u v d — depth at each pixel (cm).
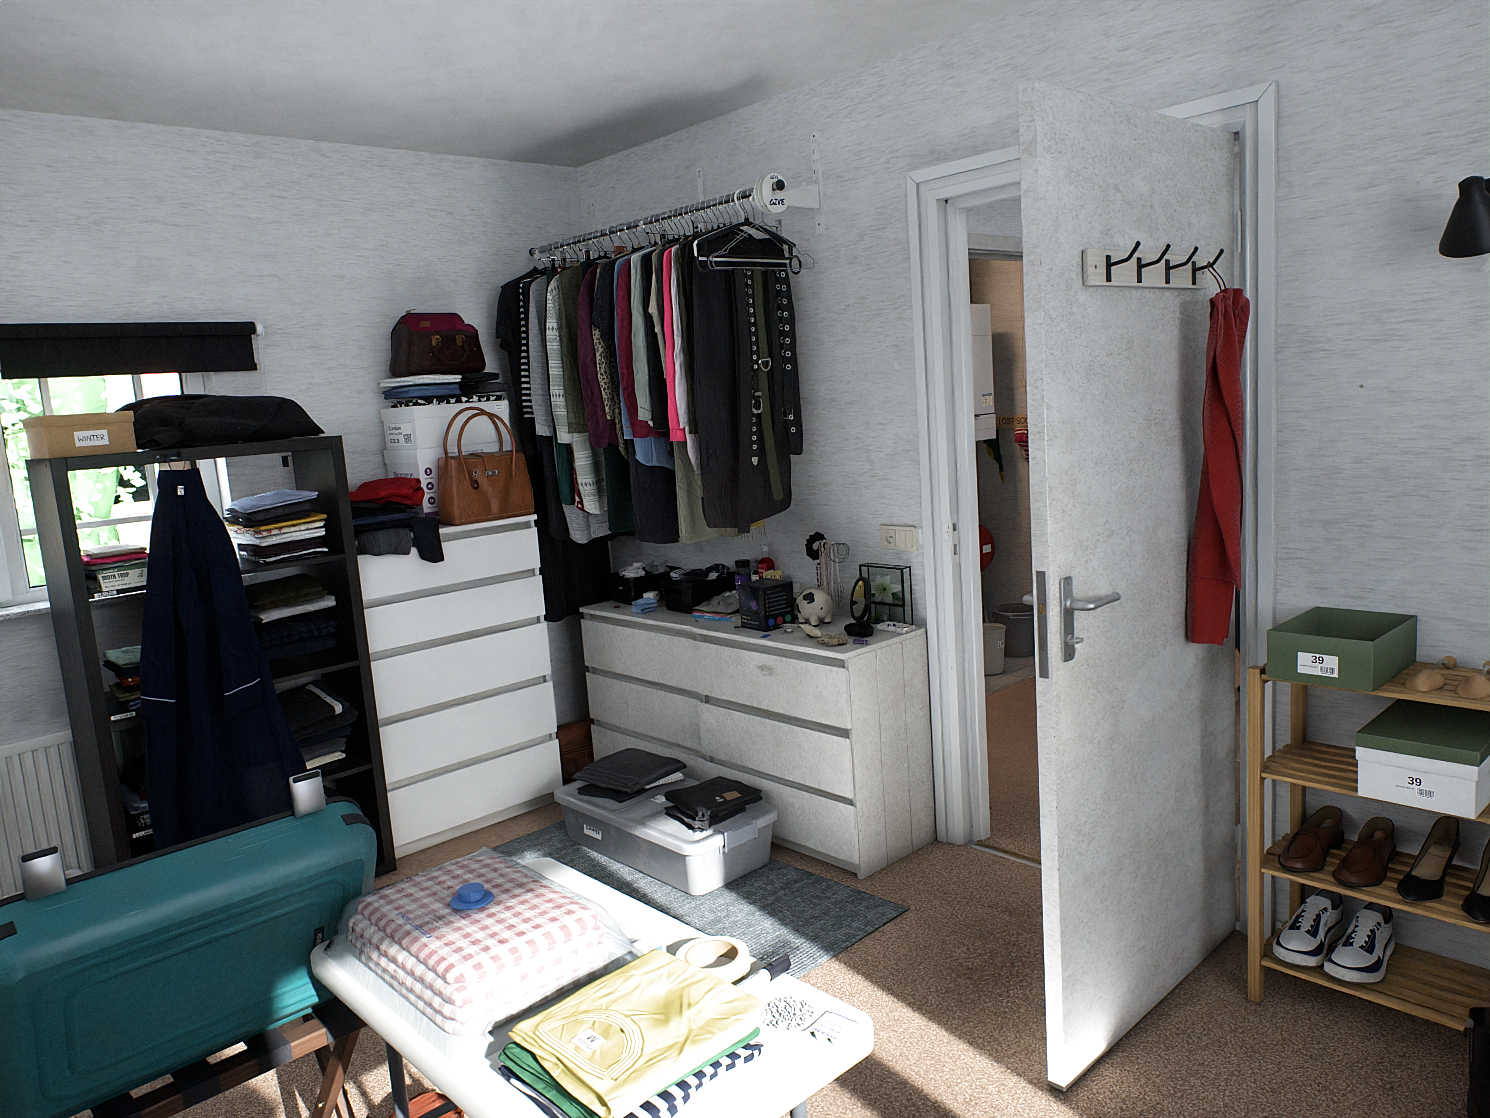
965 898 314.3
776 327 344.6
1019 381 579.5
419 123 362.0
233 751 312.1
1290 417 256.2
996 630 540.2
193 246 350.3
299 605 338.7
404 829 368.6
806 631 340.9
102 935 138.4
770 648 347.9
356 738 360.3
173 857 149.2
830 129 345.1
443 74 311.7
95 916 138.8
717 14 278.9
